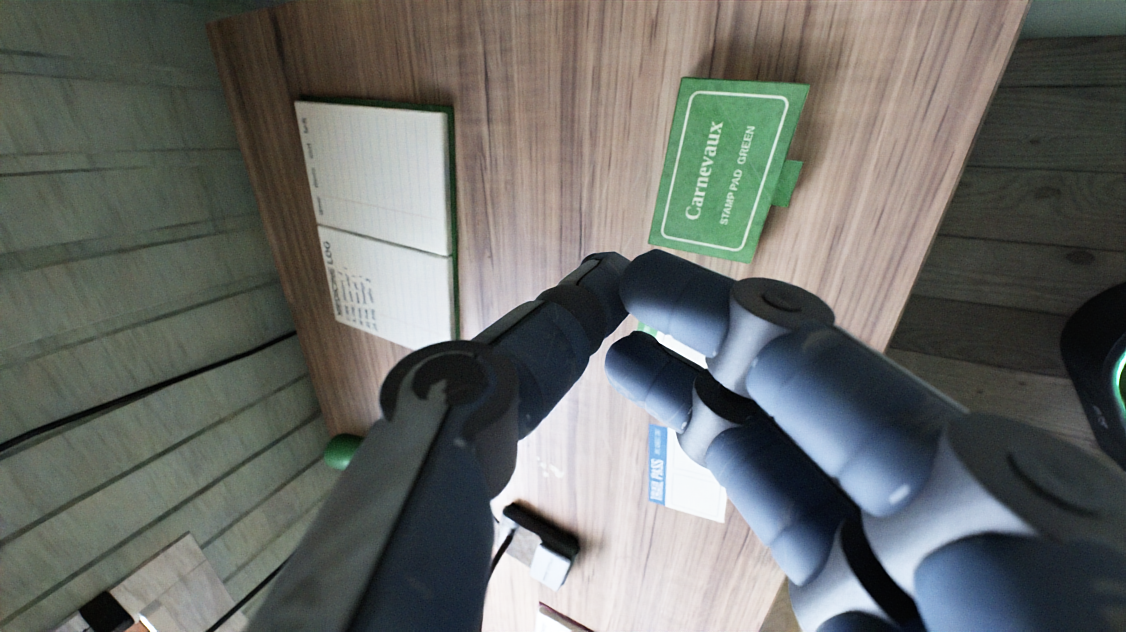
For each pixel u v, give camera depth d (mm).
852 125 218
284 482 617
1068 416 800
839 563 51
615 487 410
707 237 259
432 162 331
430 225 359
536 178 311
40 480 362
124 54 365
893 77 203
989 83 189
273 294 545
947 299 814
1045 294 743
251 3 455
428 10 294
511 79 288
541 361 63
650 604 463
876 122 213
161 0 383
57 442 369
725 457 68
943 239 777
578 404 386
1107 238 678
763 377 57
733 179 239
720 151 236
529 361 62
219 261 476
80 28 336
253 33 376
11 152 314
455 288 390
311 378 597
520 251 344
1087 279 709
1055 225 700
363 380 535
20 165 323
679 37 235
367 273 423
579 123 280
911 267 232
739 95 221
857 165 224
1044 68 633
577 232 314
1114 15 449
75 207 355
